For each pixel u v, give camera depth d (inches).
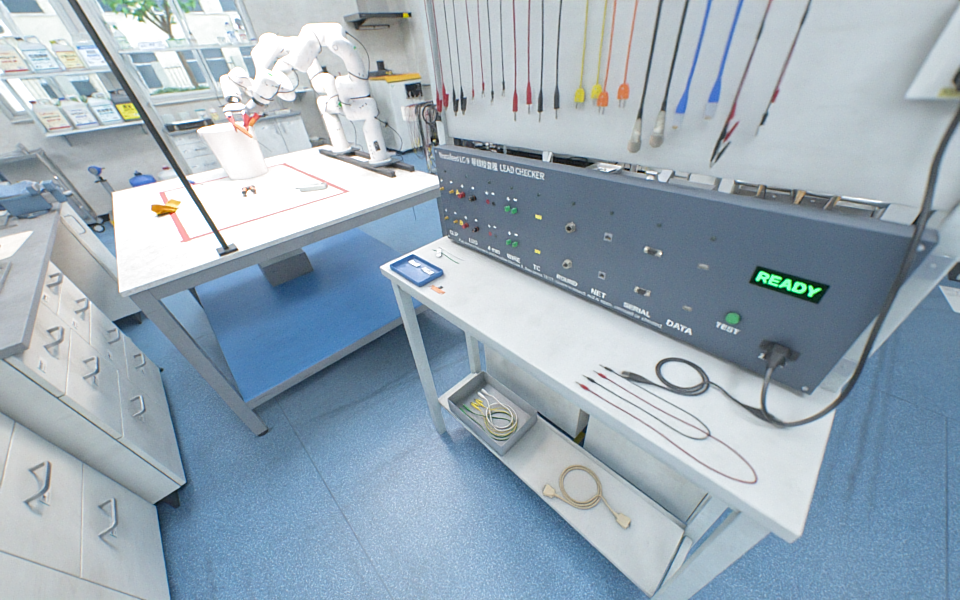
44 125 135.83
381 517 49.73
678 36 18.16
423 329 82.80
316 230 53.63
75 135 146.65
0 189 76.07
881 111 15.37
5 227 62.75
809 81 16.48
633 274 26.10
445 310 31.95
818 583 40.50
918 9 13.52
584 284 30.17
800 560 42.34
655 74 20.80
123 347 62.27
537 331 28.41
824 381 21.83
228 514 51.59
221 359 79.38
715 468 18.58
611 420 21.92
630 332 27.52
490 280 35.11
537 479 44.12
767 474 18.15
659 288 25.09
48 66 130.61
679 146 21.73
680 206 21.32
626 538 38.26
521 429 47.57
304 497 52.81
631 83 21.96
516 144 30.88
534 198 29.53
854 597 39.30
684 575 25.57
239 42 168.36
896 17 13.96
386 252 96.49
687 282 23.36
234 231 53.29
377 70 210.89
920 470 49.59
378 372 72.59
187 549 48.20
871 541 43.35
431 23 30.94
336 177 73.69
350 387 69.83
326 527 49.19
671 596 28.52
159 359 80.94
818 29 15.53
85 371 45.39
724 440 19.80
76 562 32.41
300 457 58.21
